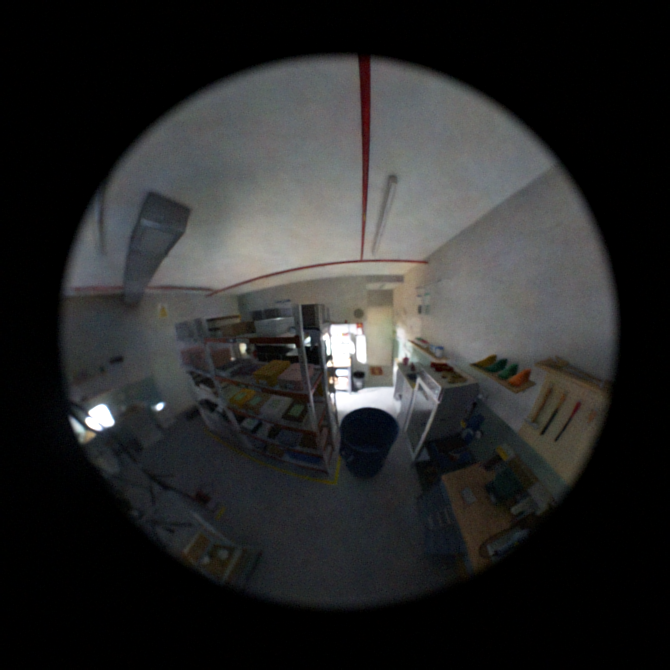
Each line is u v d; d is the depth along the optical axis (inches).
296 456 44.87
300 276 106.63
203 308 93.55
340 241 51.93
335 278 119.67
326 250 60.84
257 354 55.95
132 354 27.26
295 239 46.25
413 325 96.24
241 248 42.76
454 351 47.51
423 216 29.16
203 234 24.69
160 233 9.90
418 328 87.66
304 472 42.61
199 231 22.46
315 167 14.87
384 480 36.41
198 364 43.11
